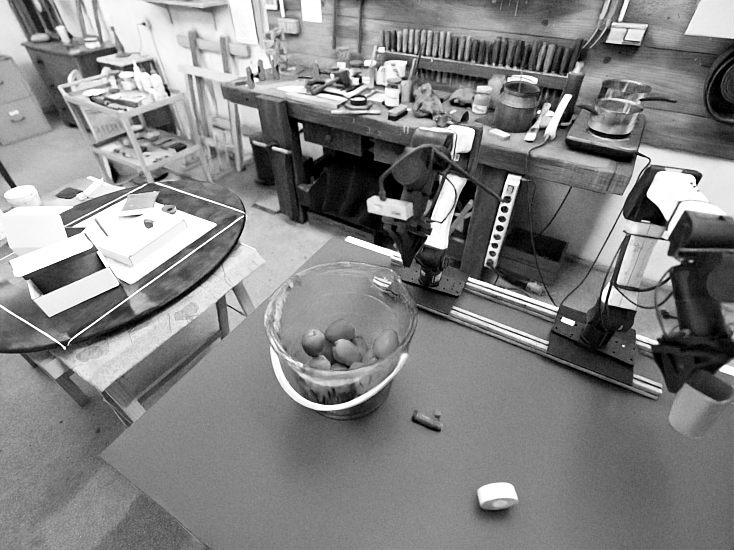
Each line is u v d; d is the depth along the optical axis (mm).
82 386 1829
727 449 839
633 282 866
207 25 2987
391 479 798
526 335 1037
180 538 1371
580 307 2187
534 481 793
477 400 929
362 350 974
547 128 1722
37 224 1172
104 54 3534
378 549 708
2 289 1167
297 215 2780
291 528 734
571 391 946
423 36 2139
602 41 1777
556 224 2415
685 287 612
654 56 1712
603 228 2276
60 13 3911
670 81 1731
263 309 1155
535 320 1116
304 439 861
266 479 799
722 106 1687
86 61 3437
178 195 1571
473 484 790
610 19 1675
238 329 1098
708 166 1849
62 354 1055
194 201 1536
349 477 801
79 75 3064
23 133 3942
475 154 967
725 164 1811
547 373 984
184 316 1164
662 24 1641
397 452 839
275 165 2482
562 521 740
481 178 1860
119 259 1245
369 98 2174
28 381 1851
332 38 2419
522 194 2420
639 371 987
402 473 806
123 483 1508
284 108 2208
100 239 1345
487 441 855
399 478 799
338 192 2434
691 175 759
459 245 2164
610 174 1536
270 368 1000
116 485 1503
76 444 1623
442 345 1052
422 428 878
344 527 734
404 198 784
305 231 2748
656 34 1668
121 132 3161
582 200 2248
